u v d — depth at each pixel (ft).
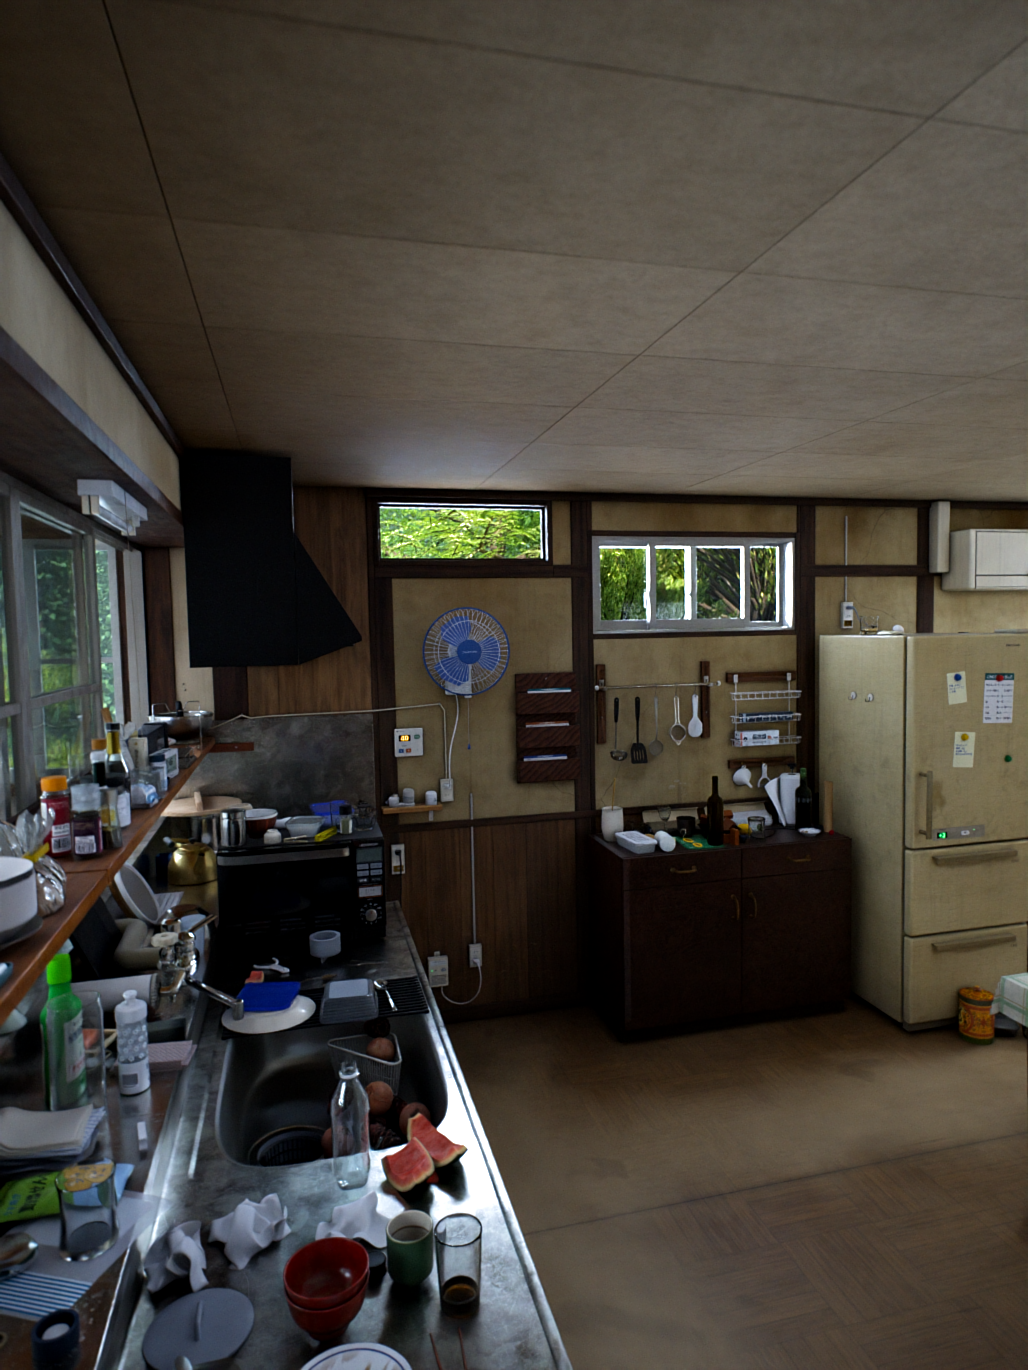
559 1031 12.906
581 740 13.508
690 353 6.571
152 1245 4.450
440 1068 6.462
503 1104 10.954
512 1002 13.464
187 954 6.977
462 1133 5.614
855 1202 8.979
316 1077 7.527
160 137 3.588
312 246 4.628
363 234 4.499
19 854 4.782
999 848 12.675
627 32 3.007
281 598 9.897
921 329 6.129
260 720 12.271
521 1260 4.452
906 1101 10.849
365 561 12.518
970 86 3.348
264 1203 4.768
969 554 14.378
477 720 13.082
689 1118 10.565
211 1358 3.859
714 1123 10.449
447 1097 6.053
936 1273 7.981
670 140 3.681
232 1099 6.717
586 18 2.934
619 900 12.355
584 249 4.727
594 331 6.042
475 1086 11.398
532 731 13.098
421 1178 4.959
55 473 6.332
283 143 3.649
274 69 3.168
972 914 12.621
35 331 4.291
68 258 4.718
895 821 12.608
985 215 4.418
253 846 8.853
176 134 3.568
